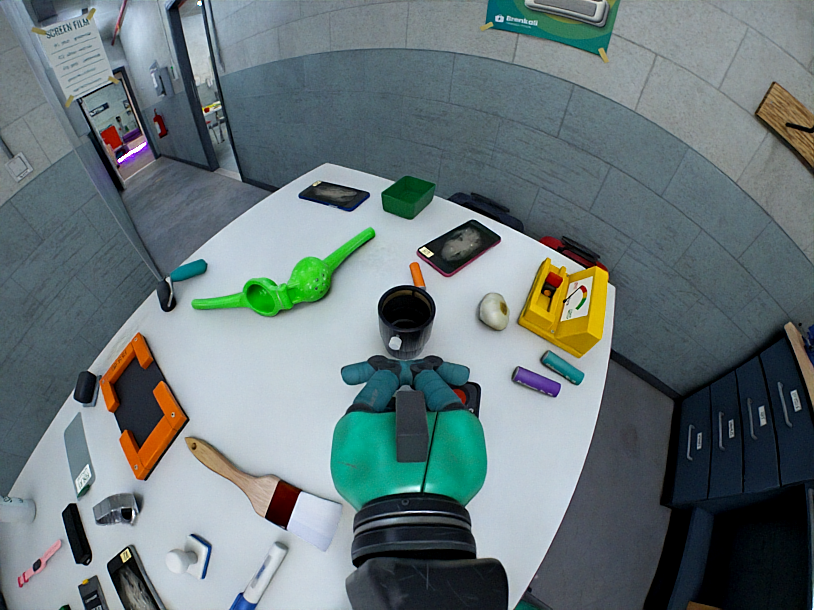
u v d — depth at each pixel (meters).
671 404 1.119
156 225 1.771
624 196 0.737
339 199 0.498
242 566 0.163
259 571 0.155
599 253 0.966
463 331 0.355
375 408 0.163
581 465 0.257
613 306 0.406
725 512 0.474
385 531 0.086
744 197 0.391
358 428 0.137
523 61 0.591
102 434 0.194
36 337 0.389
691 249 0.658
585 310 0.326
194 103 1.612
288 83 1.075
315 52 0.863
